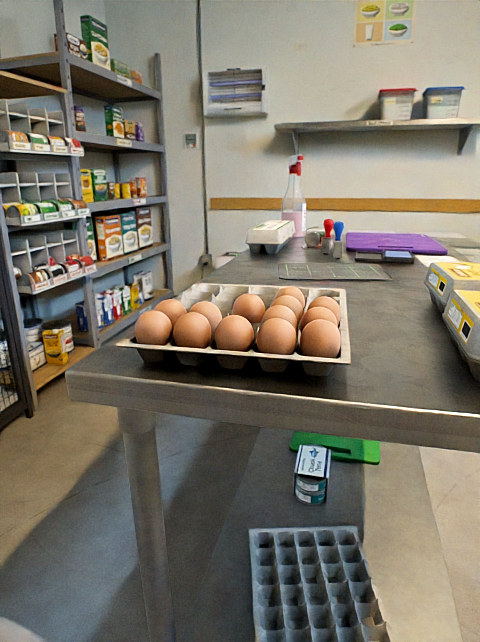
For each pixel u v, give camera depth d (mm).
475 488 1489
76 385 473
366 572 881
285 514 1078
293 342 448
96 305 2615
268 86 2967
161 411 455
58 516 1388
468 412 377
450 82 2710
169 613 627
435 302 695
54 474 1592
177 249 3556
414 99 2793
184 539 1297
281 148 3103
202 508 1423
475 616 1038
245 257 1145
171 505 1437
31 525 1349
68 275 2085
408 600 843
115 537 1305
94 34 2388
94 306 2498
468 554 1221
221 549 975
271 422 424
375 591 836
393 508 1090
